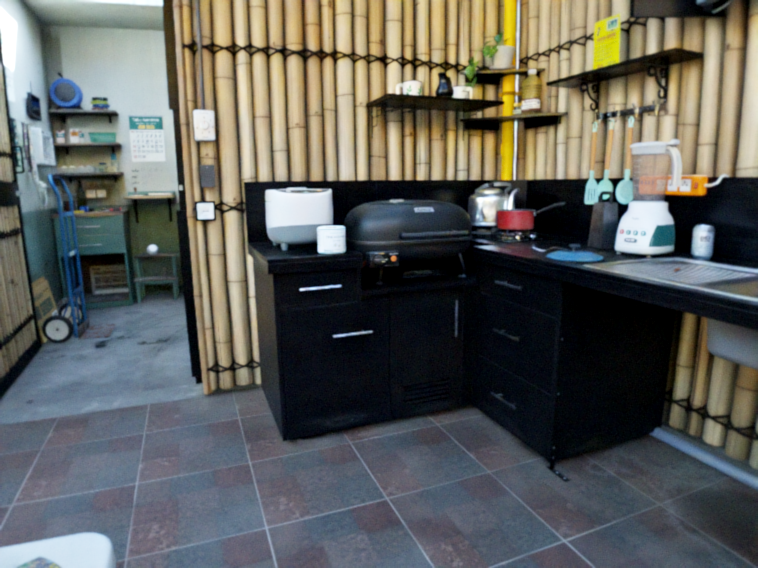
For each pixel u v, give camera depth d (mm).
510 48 2482
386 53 2461
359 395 2026
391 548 1384
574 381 1725
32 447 1923
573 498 1591
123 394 2446
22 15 3476
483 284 2069
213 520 1506
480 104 2395
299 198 1933
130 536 1424
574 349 1697
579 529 1441
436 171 2659
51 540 790
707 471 1708
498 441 1973
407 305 2032
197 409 2289
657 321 1833
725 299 1075
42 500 1582
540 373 1765
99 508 1551
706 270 1478
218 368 2435
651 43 1905
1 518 1481
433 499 1608
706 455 1737
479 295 2108
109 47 4288
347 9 2325
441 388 2171
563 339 1666
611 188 2125
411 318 2050
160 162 4629
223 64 2172
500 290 1957
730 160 1676
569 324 1667
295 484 1699
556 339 1670
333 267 1858
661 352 1874
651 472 1720
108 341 3334
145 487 1673
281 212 1949
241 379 2470
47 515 1506
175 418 2197
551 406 1721
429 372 2131
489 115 2718
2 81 2778
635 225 1728
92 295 4462
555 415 1719
